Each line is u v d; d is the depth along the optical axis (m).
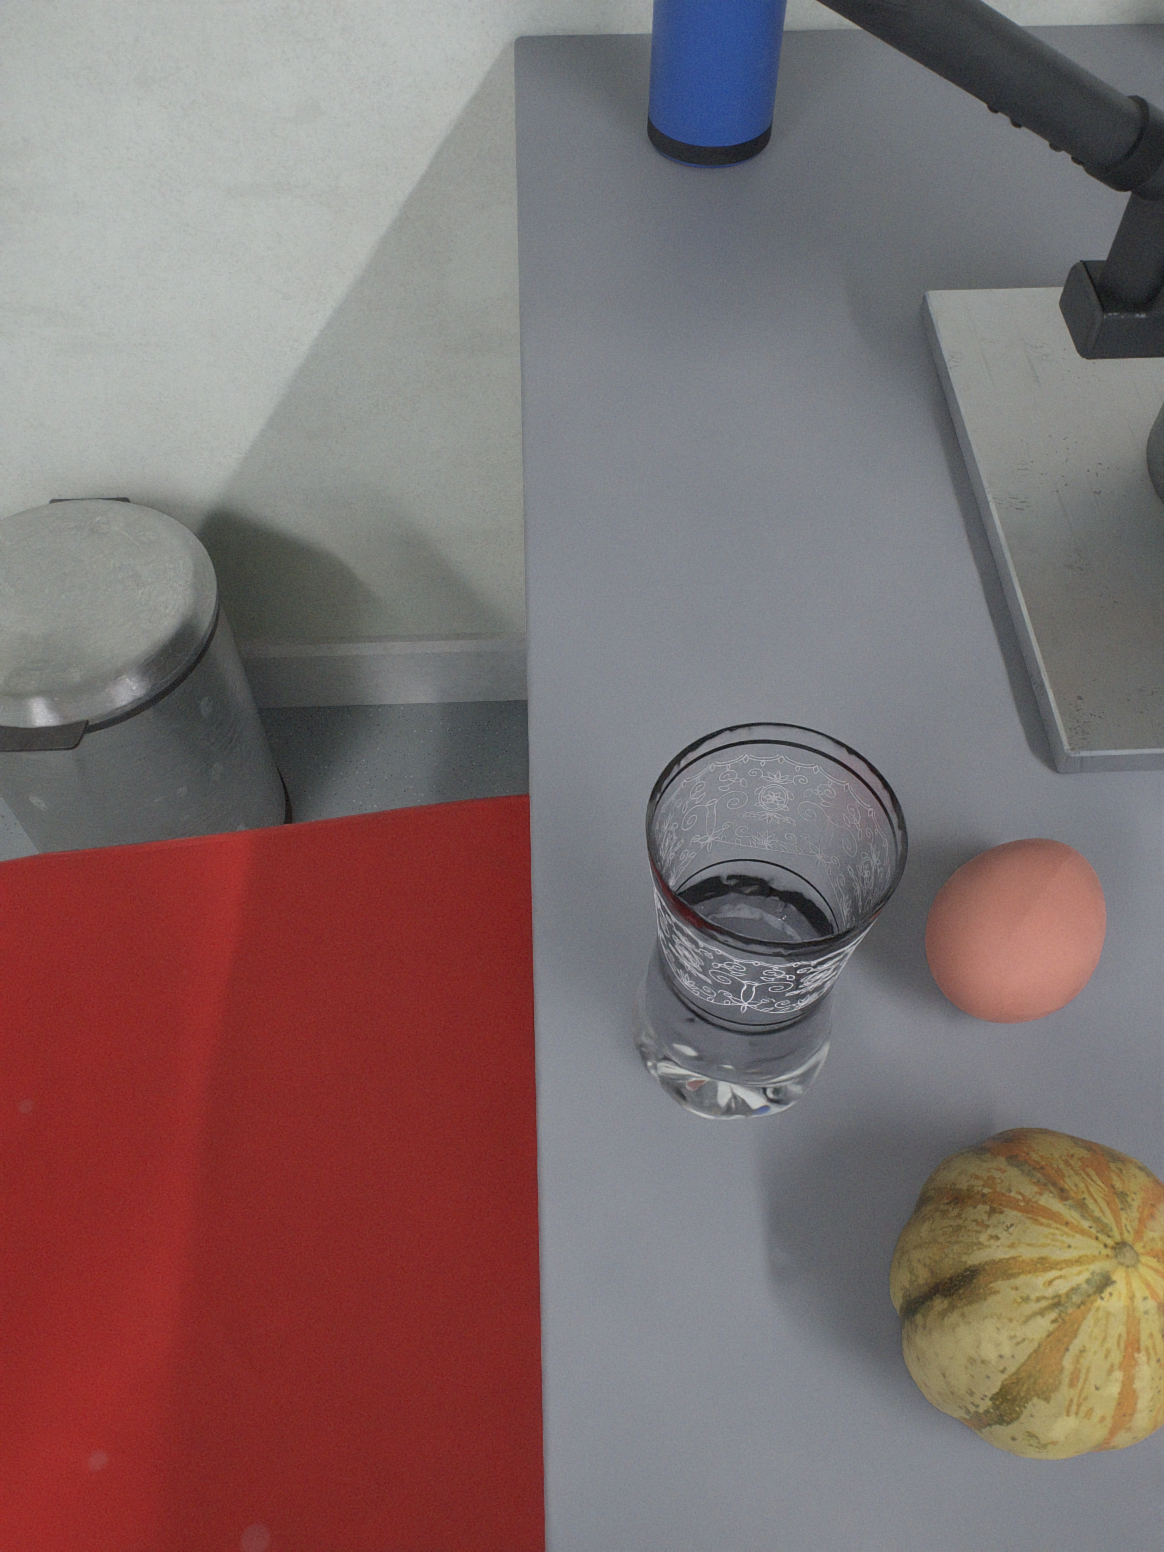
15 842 1.385
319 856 0.828
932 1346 0.376
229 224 1.012
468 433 1.190
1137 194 0.525
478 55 0.914
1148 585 0.589
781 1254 0.441
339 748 1.454
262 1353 0.684
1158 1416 0.362
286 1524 0.631
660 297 0.732
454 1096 0.760
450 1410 0.661
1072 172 0.800
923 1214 0.399
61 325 1.080
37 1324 0.694
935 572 0.615
